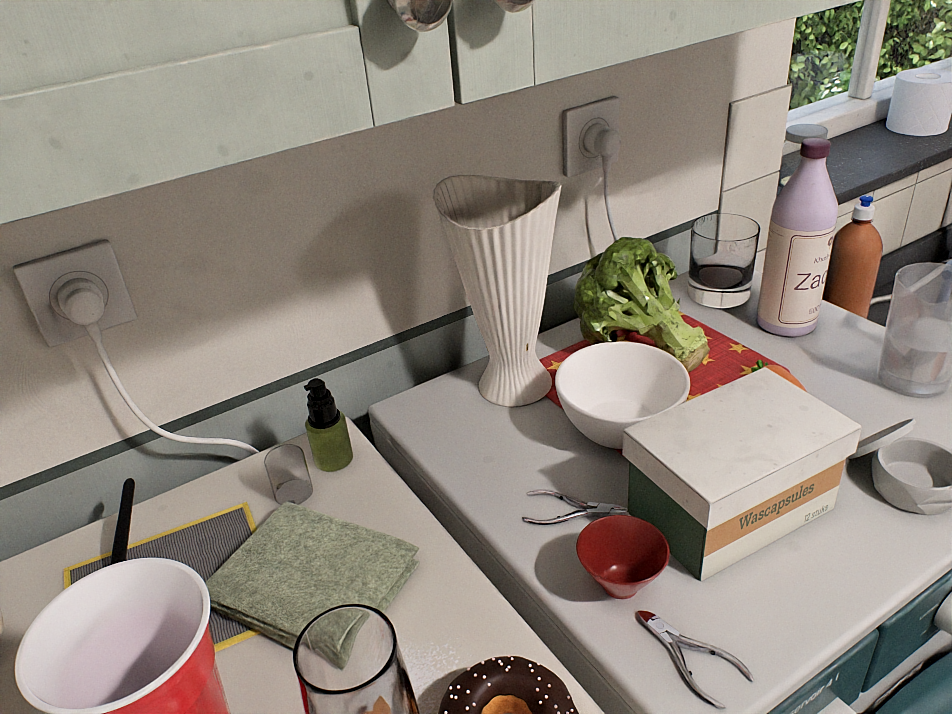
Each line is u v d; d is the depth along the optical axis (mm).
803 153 870
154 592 509
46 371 757
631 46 525
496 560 739
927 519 710
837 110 1542
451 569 706
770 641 619
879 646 666
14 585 733
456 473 812
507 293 808
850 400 860
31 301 711
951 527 700
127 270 757
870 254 1250
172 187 746
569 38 496
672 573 683
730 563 682
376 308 934
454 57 462
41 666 460
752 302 1047
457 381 950
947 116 1488
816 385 887
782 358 935
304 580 679
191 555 742
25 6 345
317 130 433
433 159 887
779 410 698
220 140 407
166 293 788
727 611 646
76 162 375
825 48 4779
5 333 722
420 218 912
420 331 985
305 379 924
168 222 758
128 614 512
